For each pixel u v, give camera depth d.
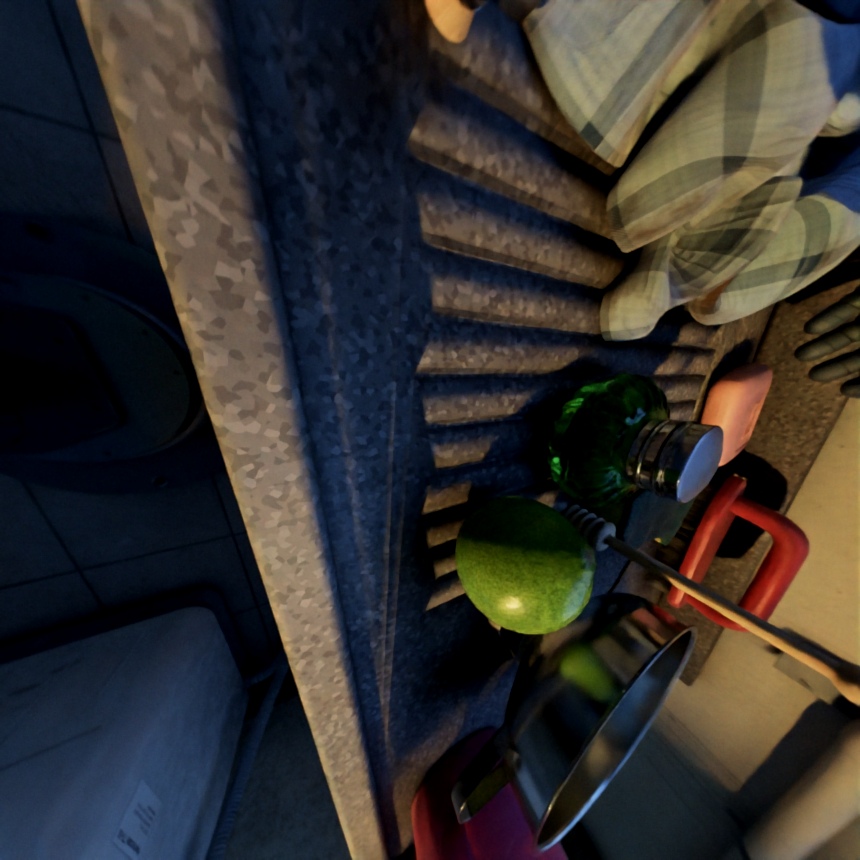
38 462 0.455
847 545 0.219
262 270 0.053
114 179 0.431
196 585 0.675
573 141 0.090
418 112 0.066
